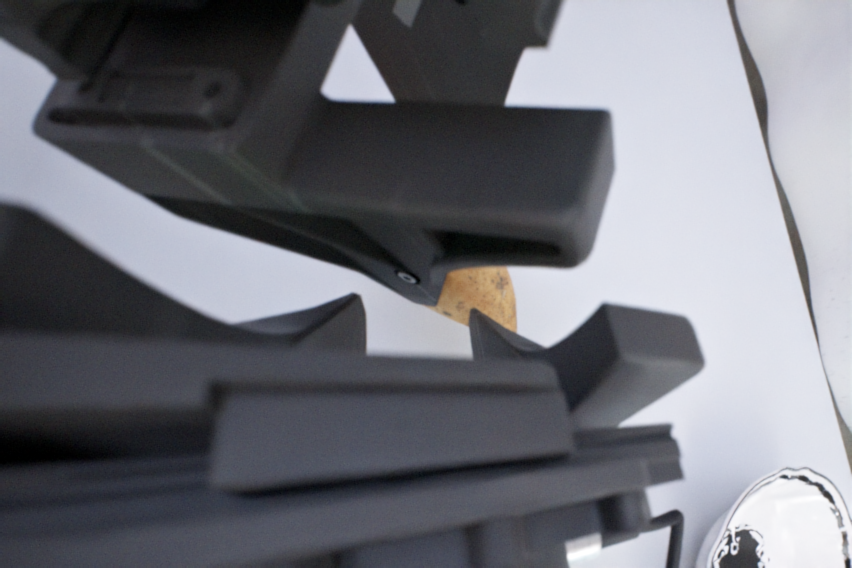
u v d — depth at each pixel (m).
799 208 0.361
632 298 0.258
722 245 0.310
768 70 0.337
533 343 0.095
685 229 0.287
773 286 0.348
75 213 0.128
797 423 0.366
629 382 0.051
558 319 0.227
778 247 0.354
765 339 0.340
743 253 0.325
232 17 0.052
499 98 0.099
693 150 0.293
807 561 0.320
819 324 0.386
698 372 0.053
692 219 0.292
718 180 0.309
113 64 0.055
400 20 0.087
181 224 0.142
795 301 0.368
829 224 0.348
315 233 0.074
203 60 0.051
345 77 0.171
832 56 0.290
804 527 0.314
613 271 0.250
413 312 0.184
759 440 0.333
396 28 0.089
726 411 0.310
